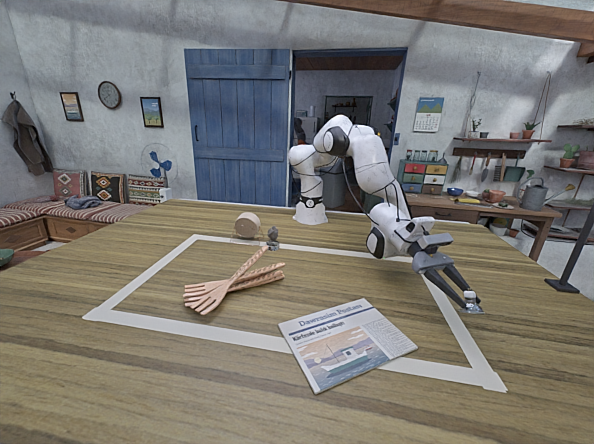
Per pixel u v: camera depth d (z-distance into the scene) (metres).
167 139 2.895
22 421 0.424
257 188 2.722
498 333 0.641
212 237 1.124
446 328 0.652
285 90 2.383
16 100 2.931
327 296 0.760
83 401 0.457
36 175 3.164
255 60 2.329
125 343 0.578
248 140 2.569
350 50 2.264
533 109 2.106
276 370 0.526
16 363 0.523
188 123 2.782
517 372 0.539
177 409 0.449
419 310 0.713
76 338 0.587
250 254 0.989
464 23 1.726
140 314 0.665
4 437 0.402
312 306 0.715
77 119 3.038
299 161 1.192
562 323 0.682
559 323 0.682
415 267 0.655
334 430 0.425
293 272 0.878
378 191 0.842
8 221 2.498
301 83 5.793
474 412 0.459
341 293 0.775
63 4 2.661
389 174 0.830
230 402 0.463
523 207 1.958
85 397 0.463
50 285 0.768
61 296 0.723
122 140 3.023
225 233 1.170
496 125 2.194
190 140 2.840
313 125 5.386
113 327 0.621
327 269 0.903
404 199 0.859
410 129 2.343
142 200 3.057
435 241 0.642
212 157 2.644
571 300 0.778
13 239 2.555
